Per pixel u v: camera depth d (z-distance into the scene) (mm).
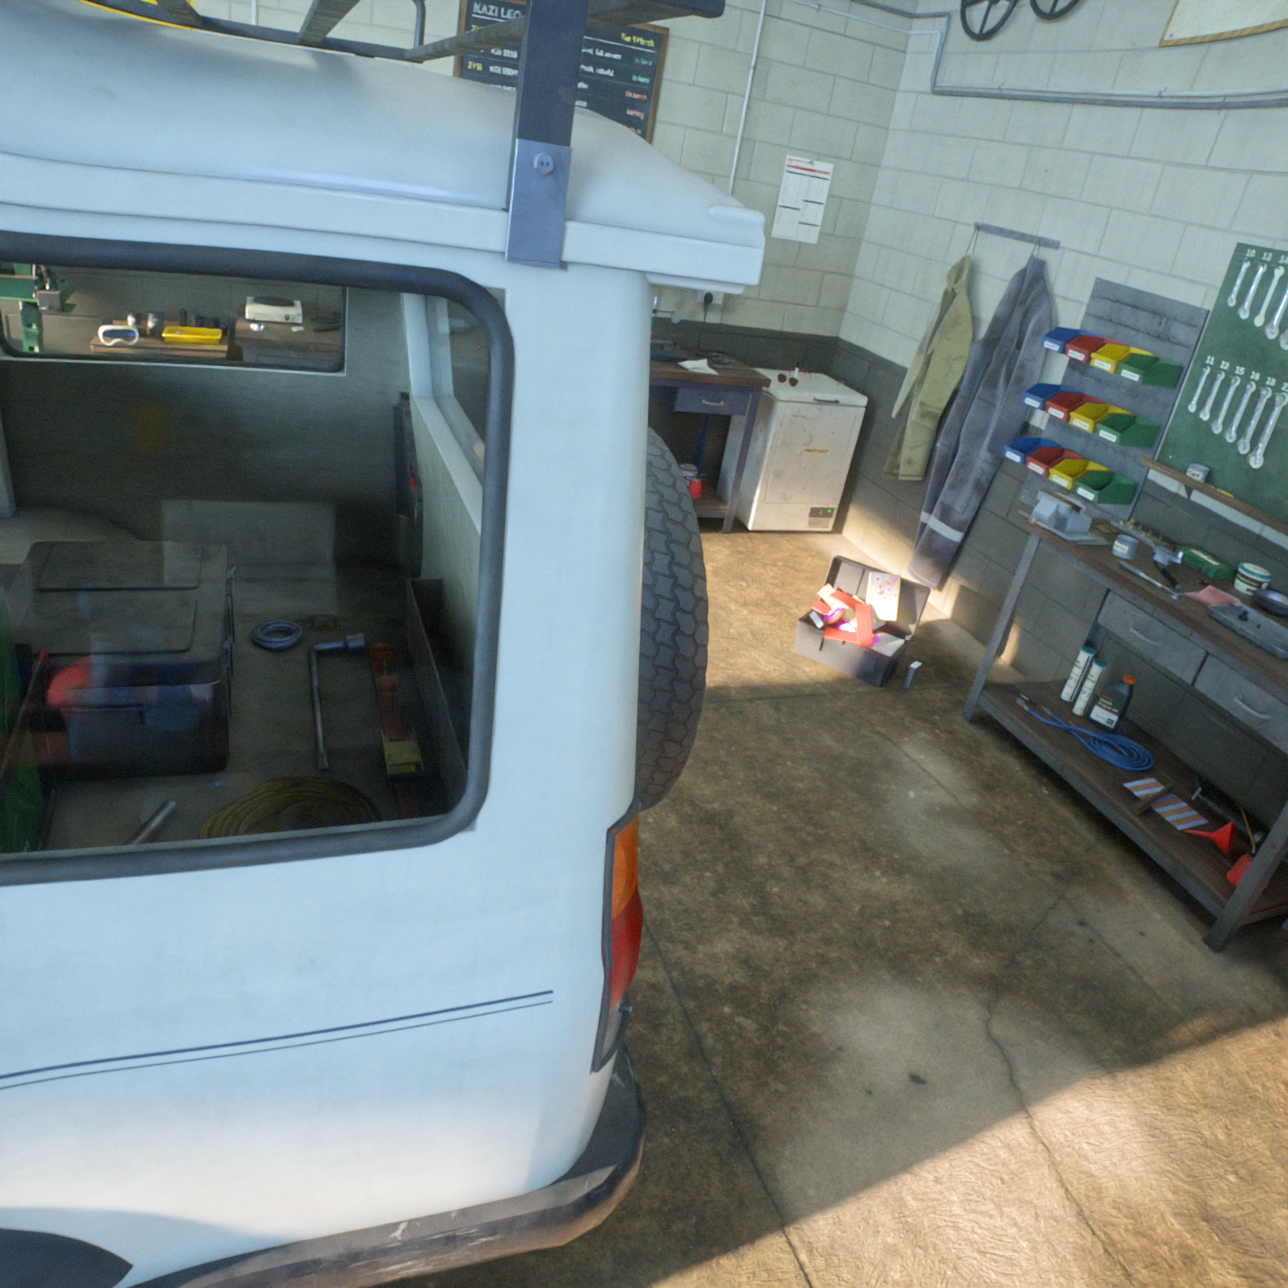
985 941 2674
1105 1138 2119
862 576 4133
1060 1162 2047
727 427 5632
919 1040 2317
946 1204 1921
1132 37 3551
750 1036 2249
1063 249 3962
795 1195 1899
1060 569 4053
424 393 2055
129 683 1489
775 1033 2269
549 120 633
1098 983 2585
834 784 3250
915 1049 2290
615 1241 1756
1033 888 2921
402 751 1698
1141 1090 2260
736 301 5256
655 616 1361
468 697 1793
